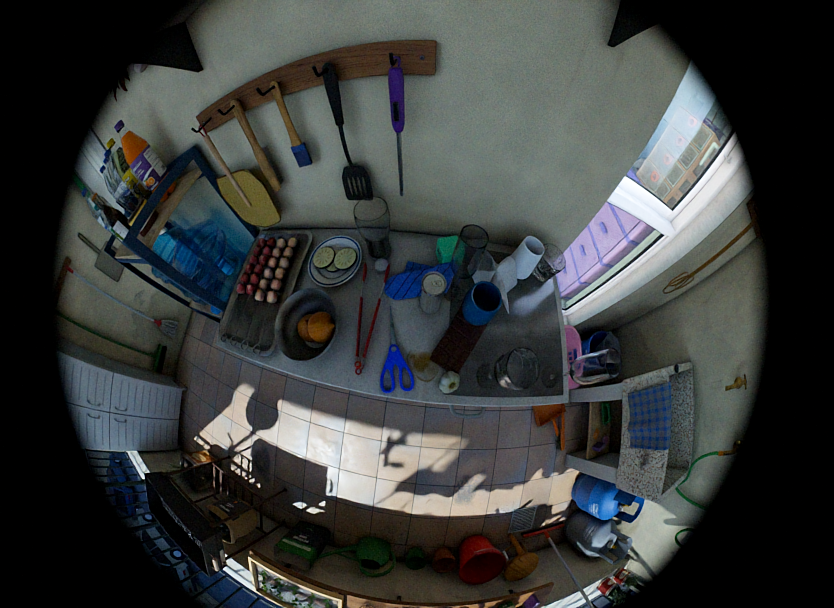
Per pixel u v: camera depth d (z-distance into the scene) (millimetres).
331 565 555
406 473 997
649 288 582
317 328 401
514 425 1088
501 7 99
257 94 221
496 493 906
